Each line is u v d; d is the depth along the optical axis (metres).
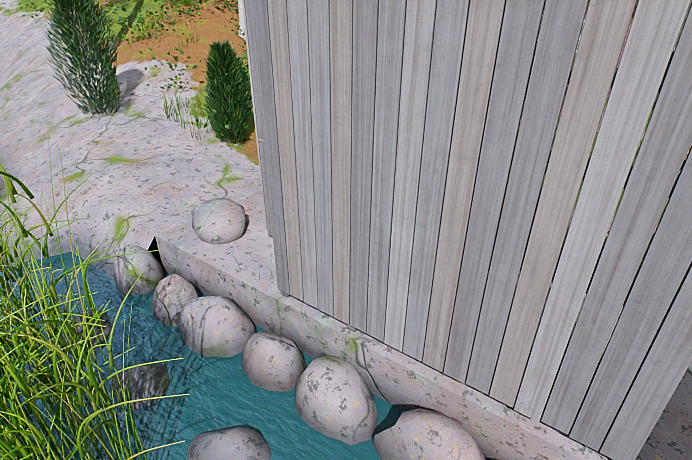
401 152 1.709
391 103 1.648
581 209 1.379
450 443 1.857
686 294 1.293
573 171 1.348
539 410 1.805
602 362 1.546
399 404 2.330
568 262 1.475
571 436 1.758
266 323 2.865
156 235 3.394
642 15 1.099
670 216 1.237
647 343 1.421
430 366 2.104
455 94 1.480
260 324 2.921
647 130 1.189
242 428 2.160
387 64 1.592
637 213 1.286
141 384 2.383
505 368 1.826
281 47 1.870
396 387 2.287
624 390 1.537
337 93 1.785
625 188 1.280
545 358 1.685
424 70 1.514
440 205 1.698
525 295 1.627
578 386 1.645
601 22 1.155
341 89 1.765
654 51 1.113
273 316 2.773
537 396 1.782
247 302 2.909
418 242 1.840
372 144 1.783
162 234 3.410
